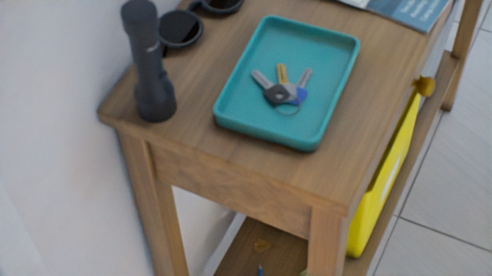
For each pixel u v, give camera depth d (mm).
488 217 1628
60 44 703
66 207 822
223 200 866
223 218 1379
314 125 773
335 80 808
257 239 1405
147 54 713
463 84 1846
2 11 611
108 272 986
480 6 1526
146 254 1088
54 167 770
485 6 2002
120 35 800
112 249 973
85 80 766
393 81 812
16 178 713
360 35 852
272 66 821
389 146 1521
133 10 684
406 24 857
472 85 1844
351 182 737
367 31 856
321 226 796
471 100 1817
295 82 807
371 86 808
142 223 996
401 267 1563
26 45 656
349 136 770
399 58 831
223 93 779
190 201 1183
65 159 784
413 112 1353
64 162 784
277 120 778
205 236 1317
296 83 806
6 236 708
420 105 1549
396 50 838
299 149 753
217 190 854
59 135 757
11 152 691
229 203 865
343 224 785
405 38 848
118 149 889
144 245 1069
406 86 808
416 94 1318
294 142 748
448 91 1745
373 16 869
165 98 763
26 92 680
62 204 811
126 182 941
